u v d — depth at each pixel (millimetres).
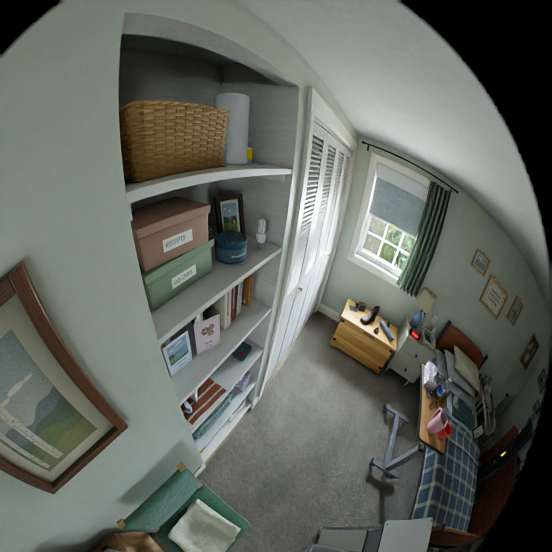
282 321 1498
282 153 647
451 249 1154
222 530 770
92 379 348
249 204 872
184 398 713
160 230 466
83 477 388
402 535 355
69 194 194
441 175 913
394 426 1458
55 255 213
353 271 2226
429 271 1472
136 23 96
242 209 855
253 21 187
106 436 413
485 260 785
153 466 723
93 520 476
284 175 683
